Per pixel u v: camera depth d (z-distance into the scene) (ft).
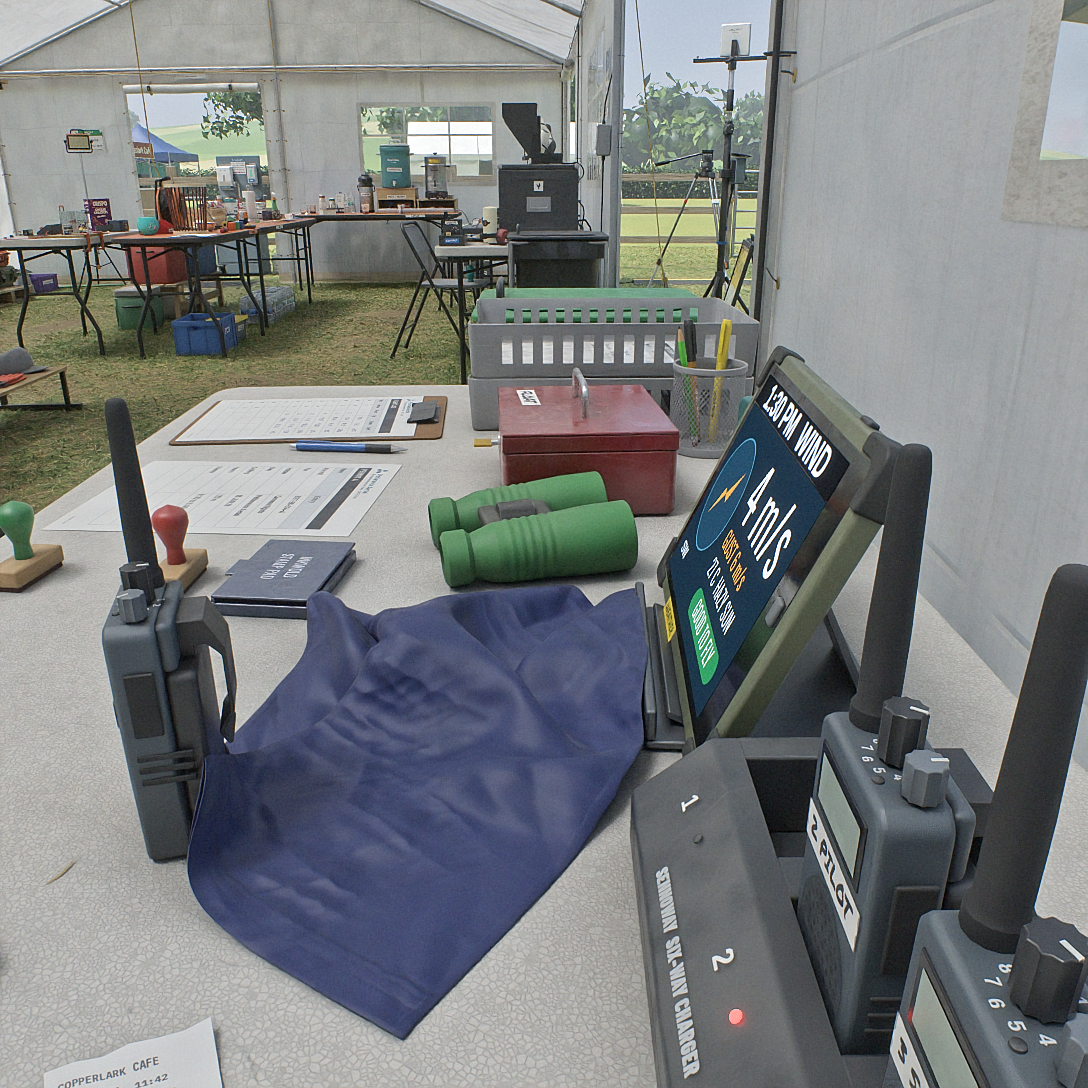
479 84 30.748
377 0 29.867
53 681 1.836
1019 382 2.332
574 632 1.867
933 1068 0.627
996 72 2.397
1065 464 2.121
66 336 21.588
